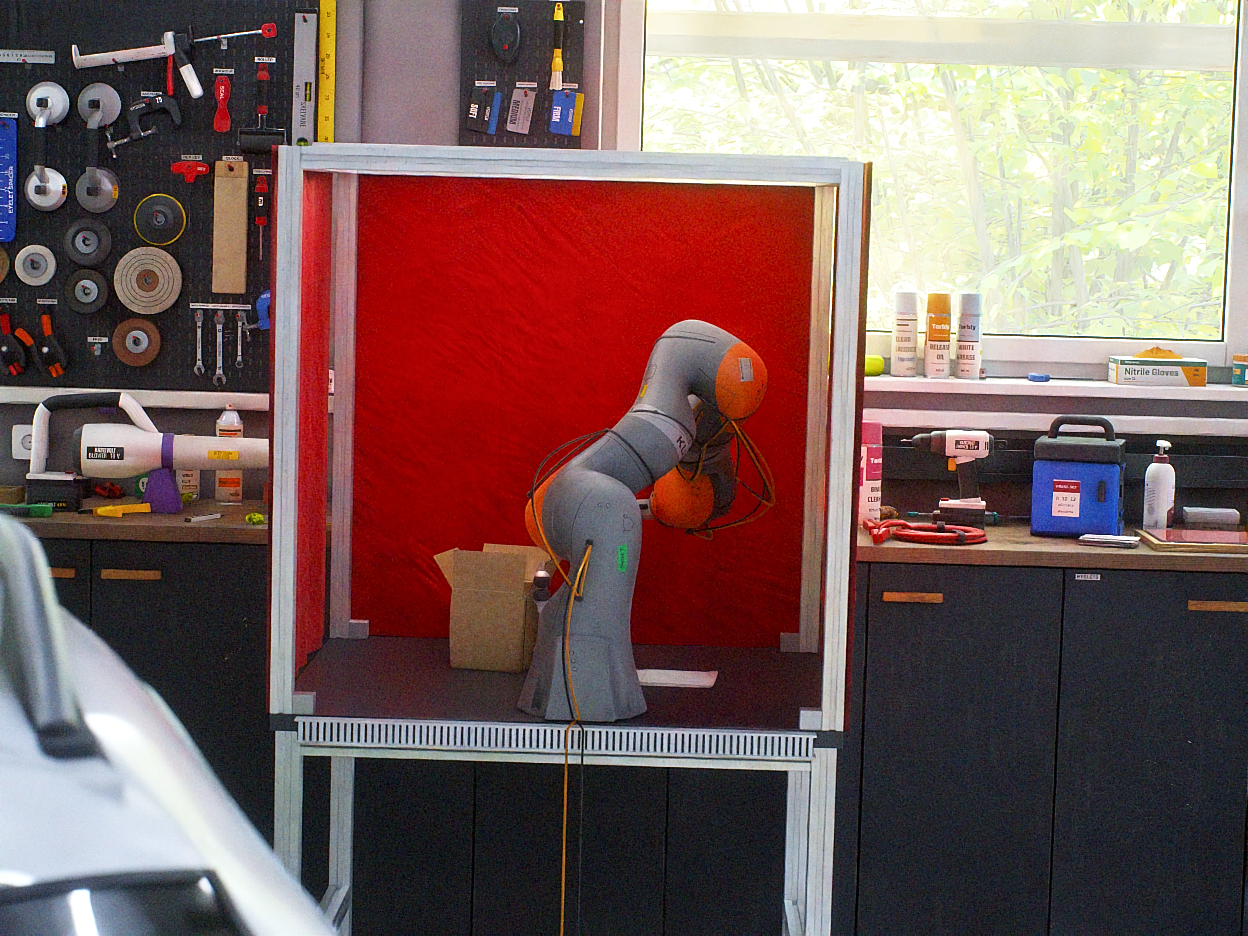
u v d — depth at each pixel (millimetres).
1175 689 6109
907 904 6163
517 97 6582
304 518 5395
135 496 6591
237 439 6320
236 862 1550
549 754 4924
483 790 6147
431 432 5777
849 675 4894
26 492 6657
